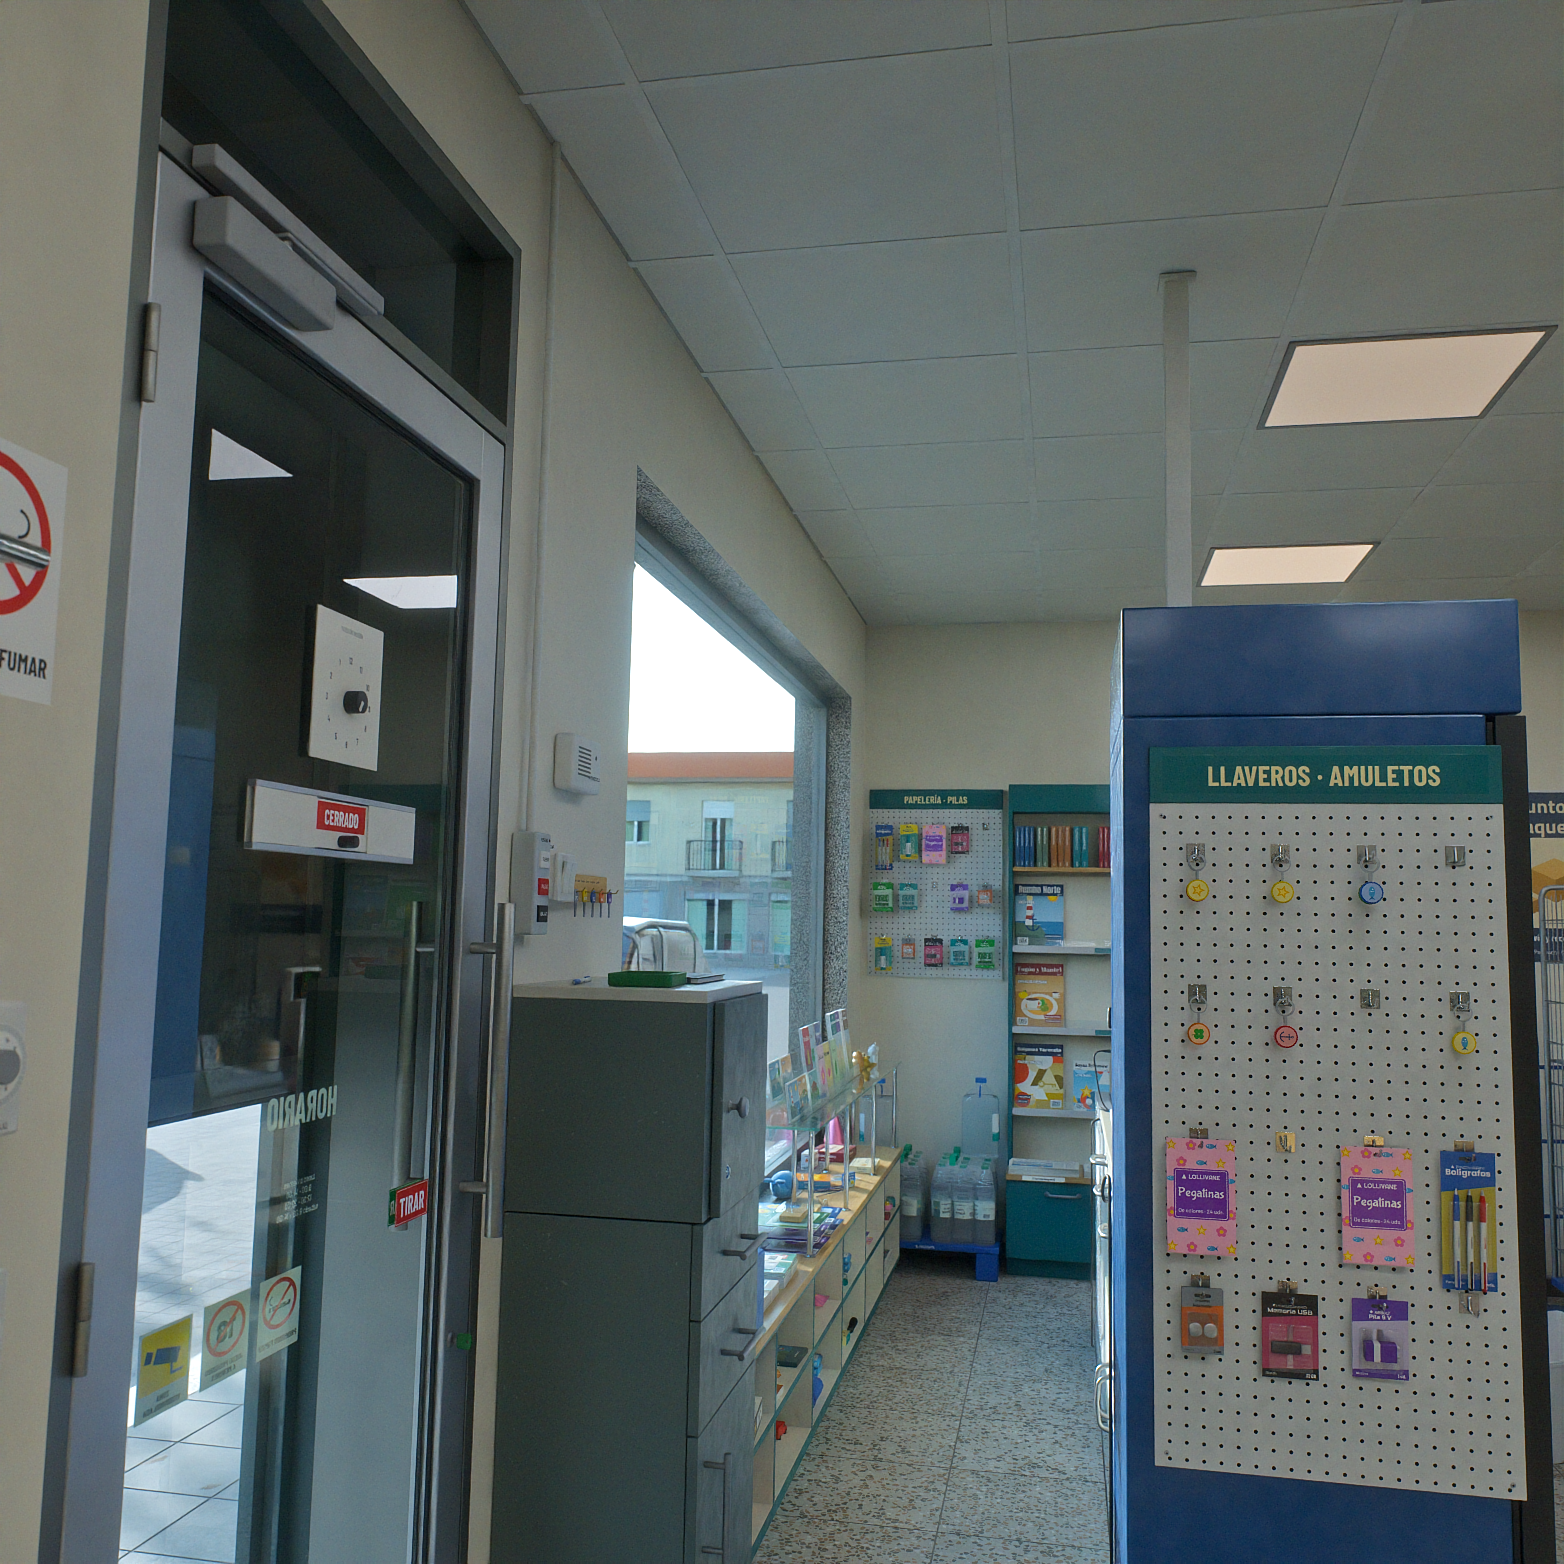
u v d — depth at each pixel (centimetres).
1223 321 315.1
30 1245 123.2
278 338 164.8
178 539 144.1
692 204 267.9
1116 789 252.8
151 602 139.8
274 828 162.5
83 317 130.0
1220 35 214.6
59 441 126.9
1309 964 214.5
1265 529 477.1
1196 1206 211.5
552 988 229.1
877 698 639.2
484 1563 219.4
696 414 347.2
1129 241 279.4
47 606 125.2
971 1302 531.8
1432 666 216.0
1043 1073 599.3
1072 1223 567.1
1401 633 217.5
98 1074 132.0
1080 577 547.4
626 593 291.4
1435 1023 210.1
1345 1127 211.0
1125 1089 218.6
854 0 208.2
